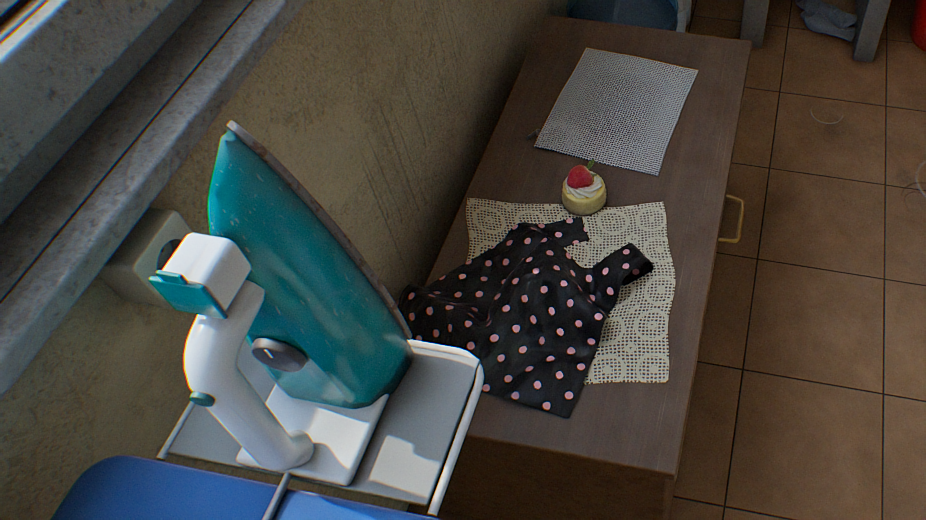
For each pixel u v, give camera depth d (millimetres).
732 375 1656
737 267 1828
